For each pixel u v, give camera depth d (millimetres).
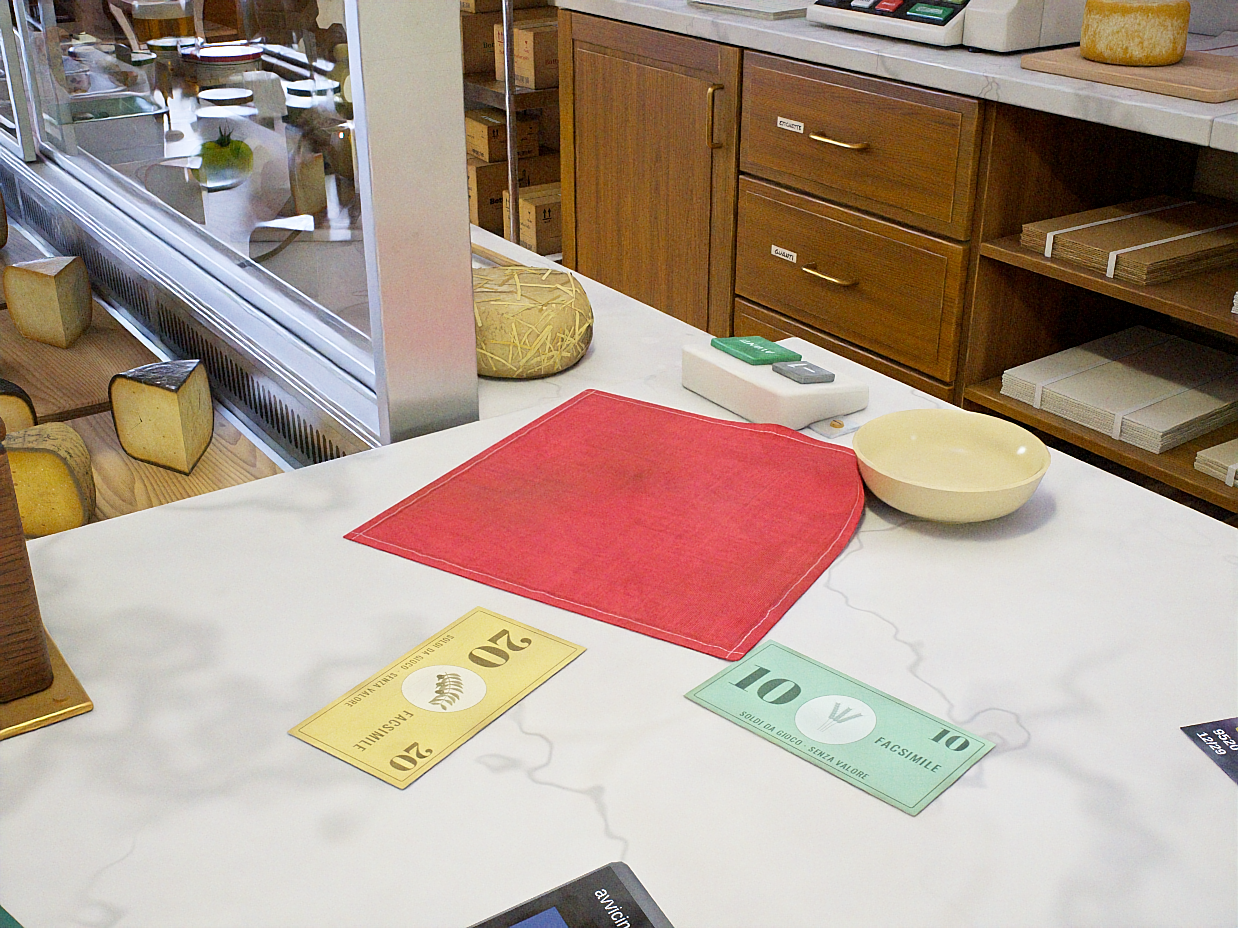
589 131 3073
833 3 2503
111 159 1685
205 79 4432
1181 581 735
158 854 548
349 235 1381
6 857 546
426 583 733
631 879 480
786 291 2663
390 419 918
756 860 545
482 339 1036
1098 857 546
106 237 1404
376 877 536
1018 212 2303
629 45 2874
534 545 767
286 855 547
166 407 1037
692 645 678
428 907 522
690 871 539
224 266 1247
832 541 769
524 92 3577
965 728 621
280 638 686
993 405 2338
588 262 3208
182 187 1569
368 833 559
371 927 513
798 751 604
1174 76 2017
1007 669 662
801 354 1028
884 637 687
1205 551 764
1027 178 2286
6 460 592
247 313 1190
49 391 1202
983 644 682
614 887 476
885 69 2310
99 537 778
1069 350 2424
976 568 748
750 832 559
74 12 4244
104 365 1256
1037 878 536
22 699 632
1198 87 1944
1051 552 763
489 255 1304
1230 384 2287
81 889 530
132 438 1072
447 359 926
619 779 589
